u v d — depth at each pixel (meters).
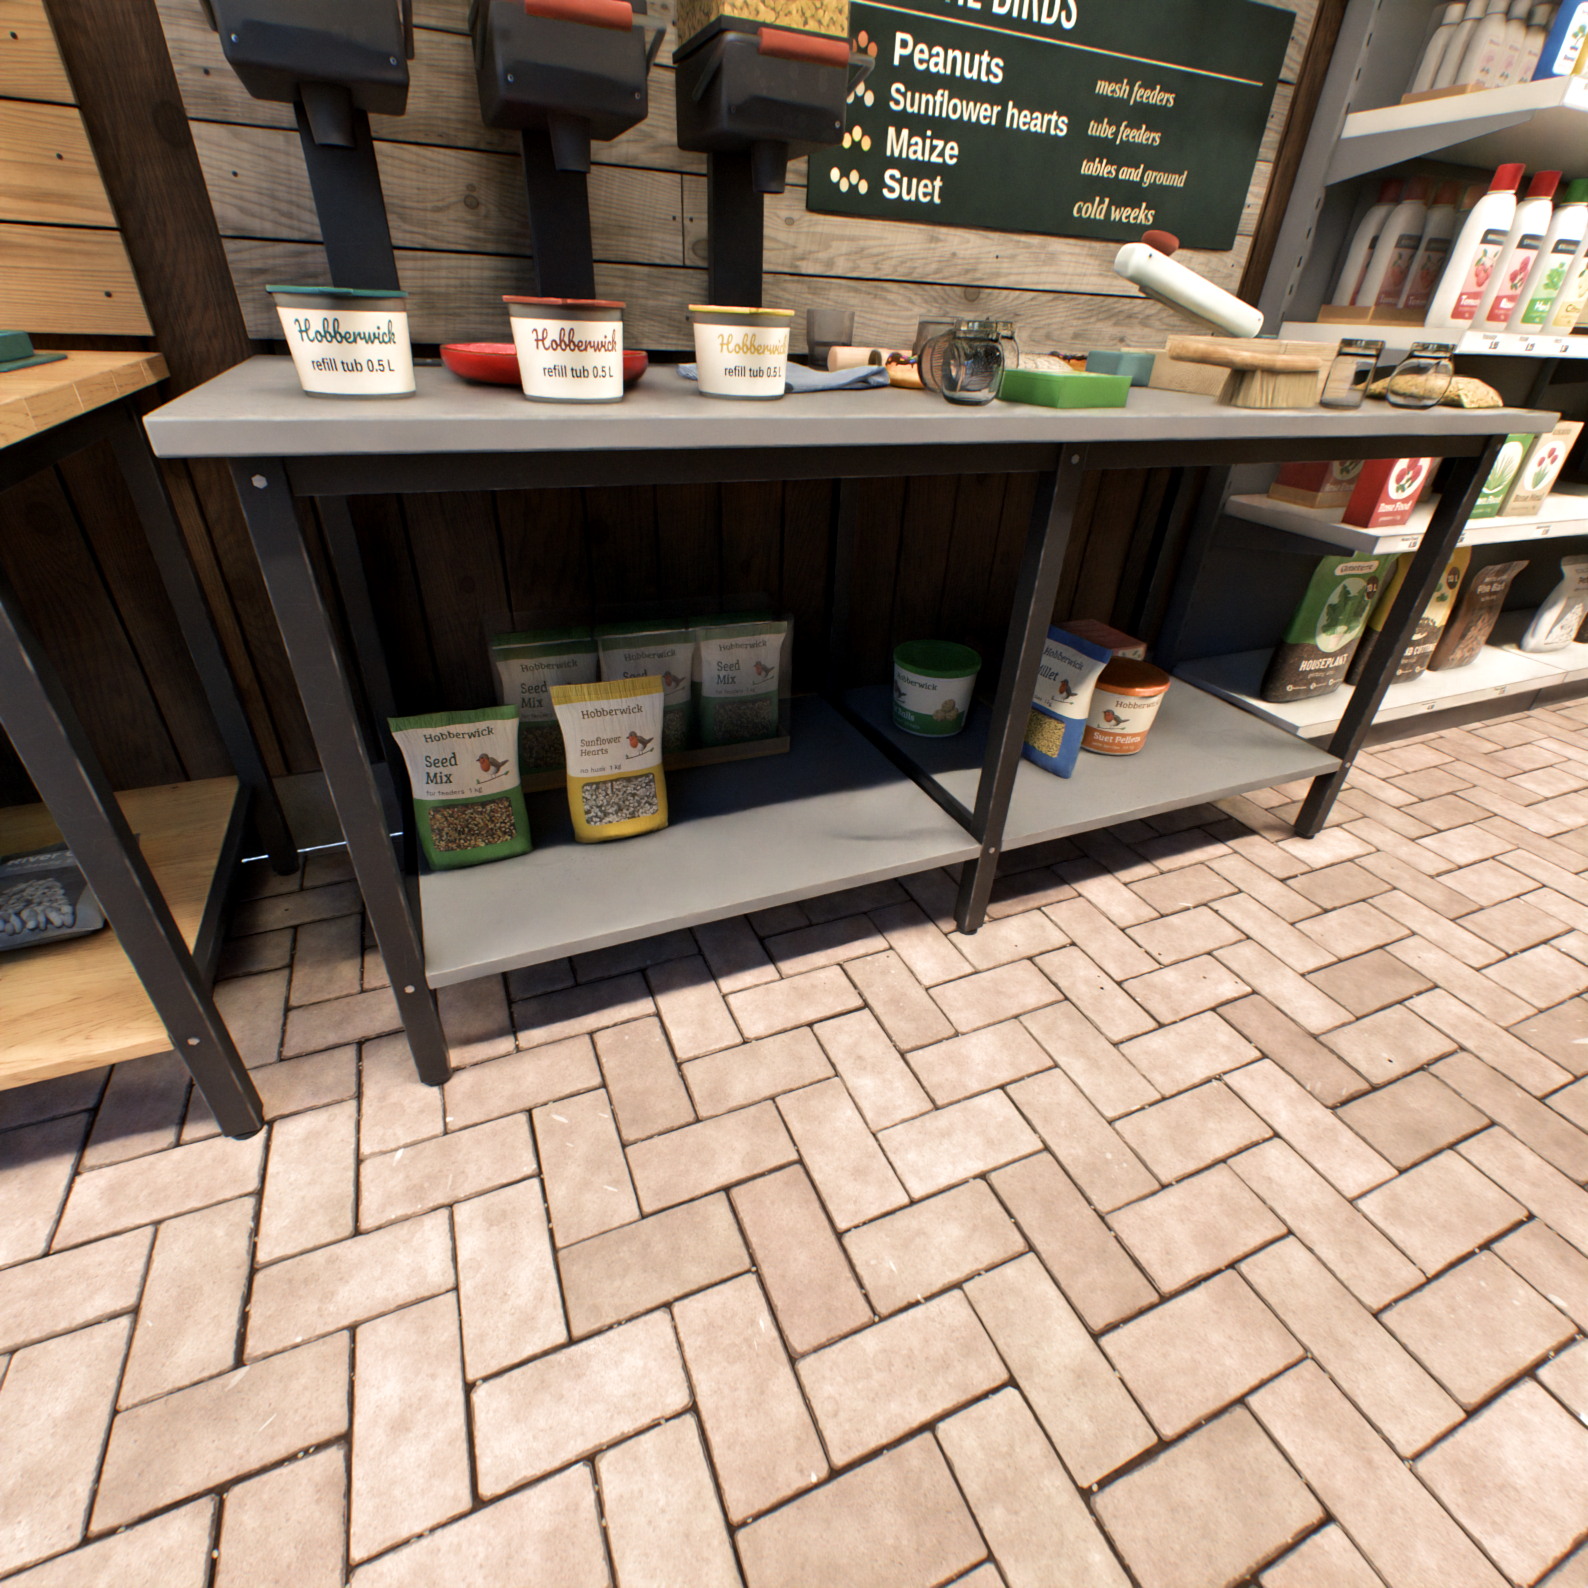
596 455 0.789
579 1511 0.726
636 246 1.259
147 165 1.027
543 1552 0.701
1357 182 1.694
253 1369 0.810
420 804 1.129
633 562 1.531
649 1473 0.751
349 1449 0.761
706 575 1.603
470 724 1.102
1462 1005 1.326
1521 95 1.340
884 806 1.398
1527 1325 0.896
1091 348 1.663
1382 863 1.672
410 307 1.188
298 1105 1.072
